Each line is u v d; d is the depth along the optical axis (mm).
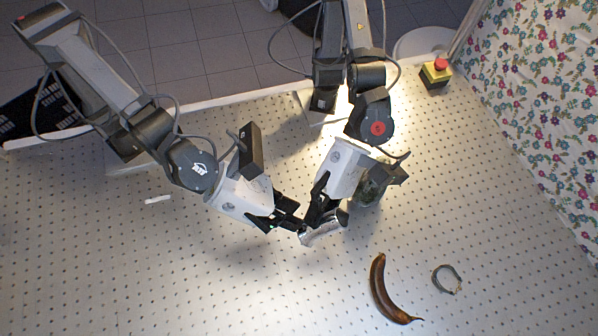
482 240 920
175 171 517
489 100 1097
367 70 613
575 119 854
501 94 1047
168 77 2200
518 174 1017
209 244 877
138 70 2213
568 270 896
